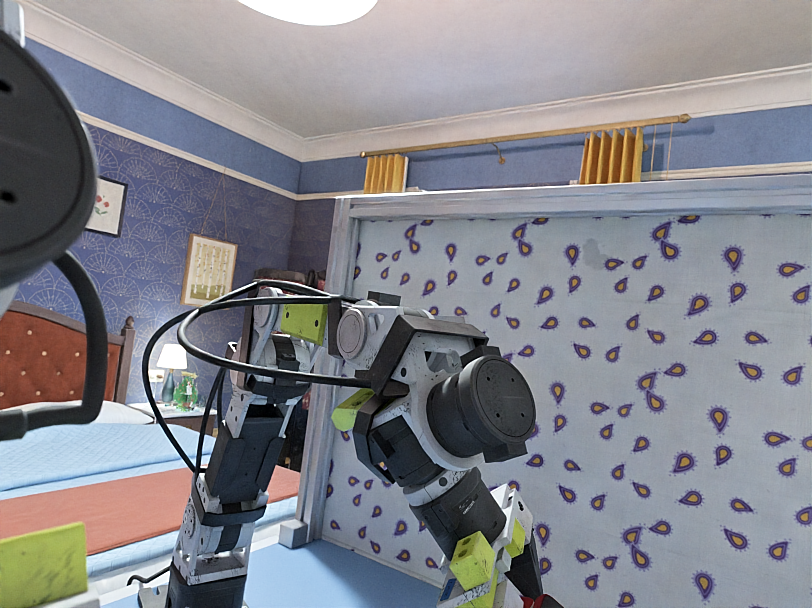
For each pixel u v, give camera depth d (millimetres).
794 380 666
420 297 976
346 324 444
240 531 678
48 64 3083
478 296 913
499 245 902
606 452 776
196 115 3875
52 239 105
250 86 3643
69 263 192
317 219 4557
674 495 723
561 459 809
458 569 357
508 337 876
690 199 716
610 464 771
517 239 886
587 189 792
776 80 2720
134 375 3629
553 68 2936
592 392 795
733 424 696
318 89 3561
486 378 353
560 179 3392
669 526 723
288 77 3436
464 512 396
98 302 195
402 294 998
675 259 754
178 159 3783
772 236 695
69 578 158
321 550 983
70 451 2275
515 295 877
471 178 3756
